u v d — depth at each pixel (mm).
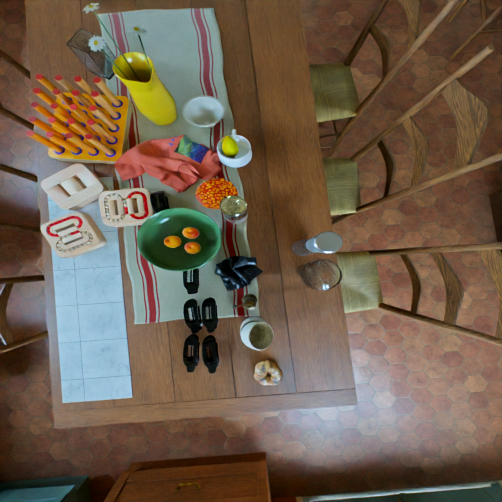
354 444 1277
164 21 610
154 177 585
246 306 474
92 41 364
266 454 1271
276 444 1275
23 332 1303
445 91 532
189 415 552
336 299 571
